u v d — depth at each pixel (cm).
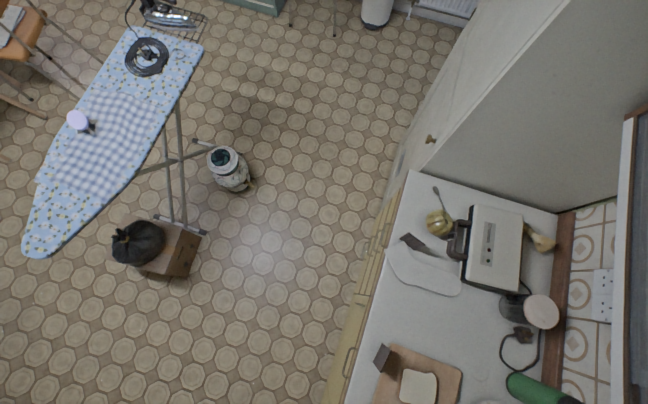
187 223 194.0
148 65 128.5
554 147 78.7
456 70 107.6
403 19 249.5
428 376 91.6
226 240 195.9
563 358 91.2
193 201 202.9
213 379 173.1
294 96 227.0
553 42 53.7
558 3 50.3
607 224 91.2
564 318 94.4
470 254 97.2
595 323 85.0
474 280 94.8
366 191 206.5
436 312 100.0
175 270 171.0
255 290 187.3
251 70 233.1
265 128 219.1
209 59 235.6
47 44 236.8
